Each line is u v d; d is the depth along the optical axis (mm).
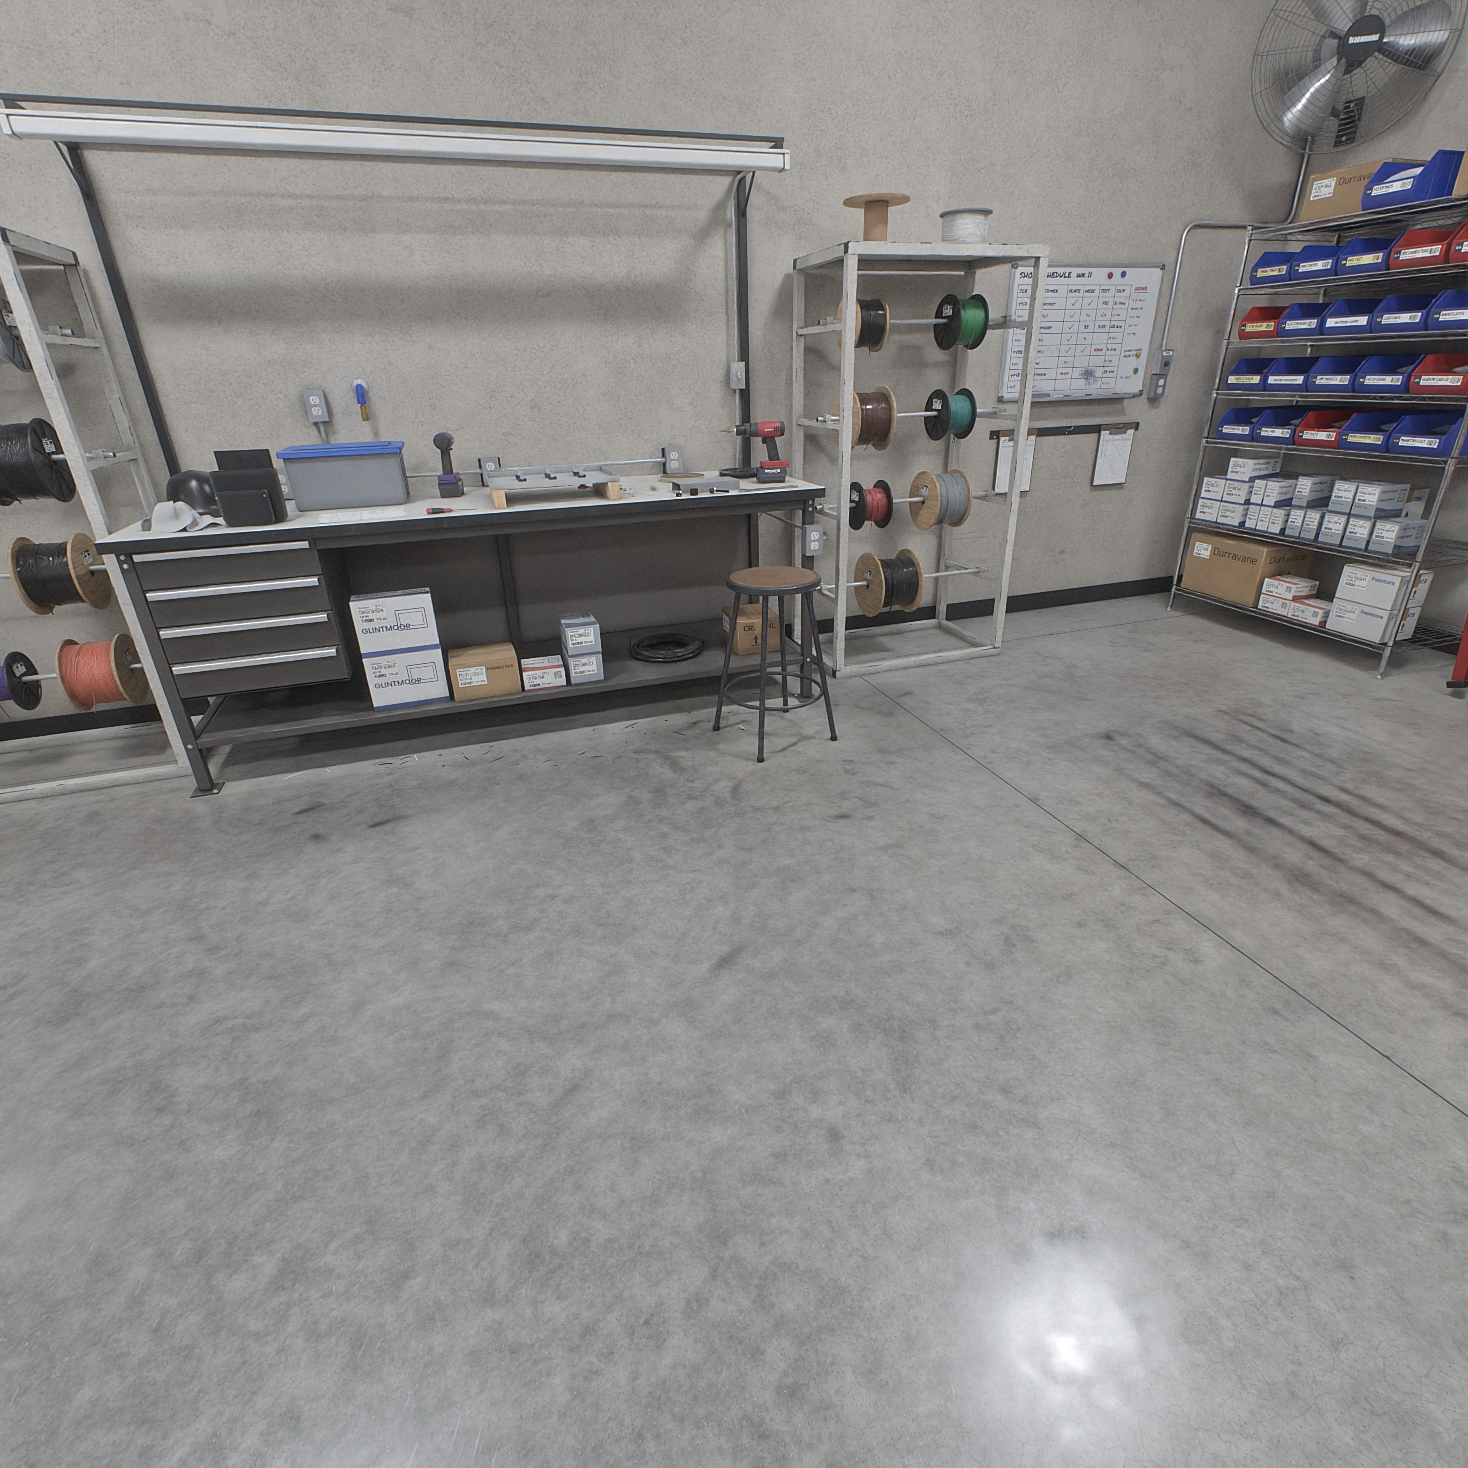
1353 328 3407
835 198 3432
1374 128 3534
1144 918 2068
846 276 3013
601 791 2772
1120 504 4546
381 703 2959
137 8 2556
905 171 3478
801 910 2137
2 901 2271
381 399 3196
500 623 3613
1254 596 4028
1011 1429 1088
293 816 2670
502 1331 1216
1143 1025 1738
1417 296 3346
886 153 3425
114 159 2677
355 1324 1231
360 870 2366
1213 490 4159
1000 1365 1157
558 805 2690
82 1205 1422
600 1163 1470
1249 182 4011
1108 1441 1073
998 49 3402
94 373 2882
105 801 2802
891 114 3371
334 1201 1416
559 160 2697
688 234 3309
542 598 3628
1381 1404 1103
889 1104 1570
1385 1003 1778
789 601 4127
